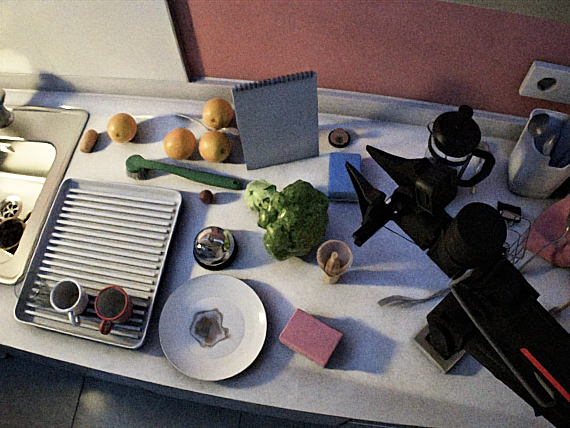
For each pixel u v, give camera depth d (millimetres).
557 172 813
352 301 837
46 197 954
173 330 813
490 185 931
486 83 868
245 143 903
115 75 1009
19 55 984
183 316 828
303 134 918
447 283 843
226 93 1011
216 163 975
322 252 798
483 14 729
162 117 1036
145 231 907
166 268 876
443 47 813
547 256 847
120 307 823
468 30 766
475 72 849
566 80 791
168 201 926
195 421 1562
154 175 968
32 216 935
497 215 511
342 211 916
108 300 812
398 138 988
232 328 817
